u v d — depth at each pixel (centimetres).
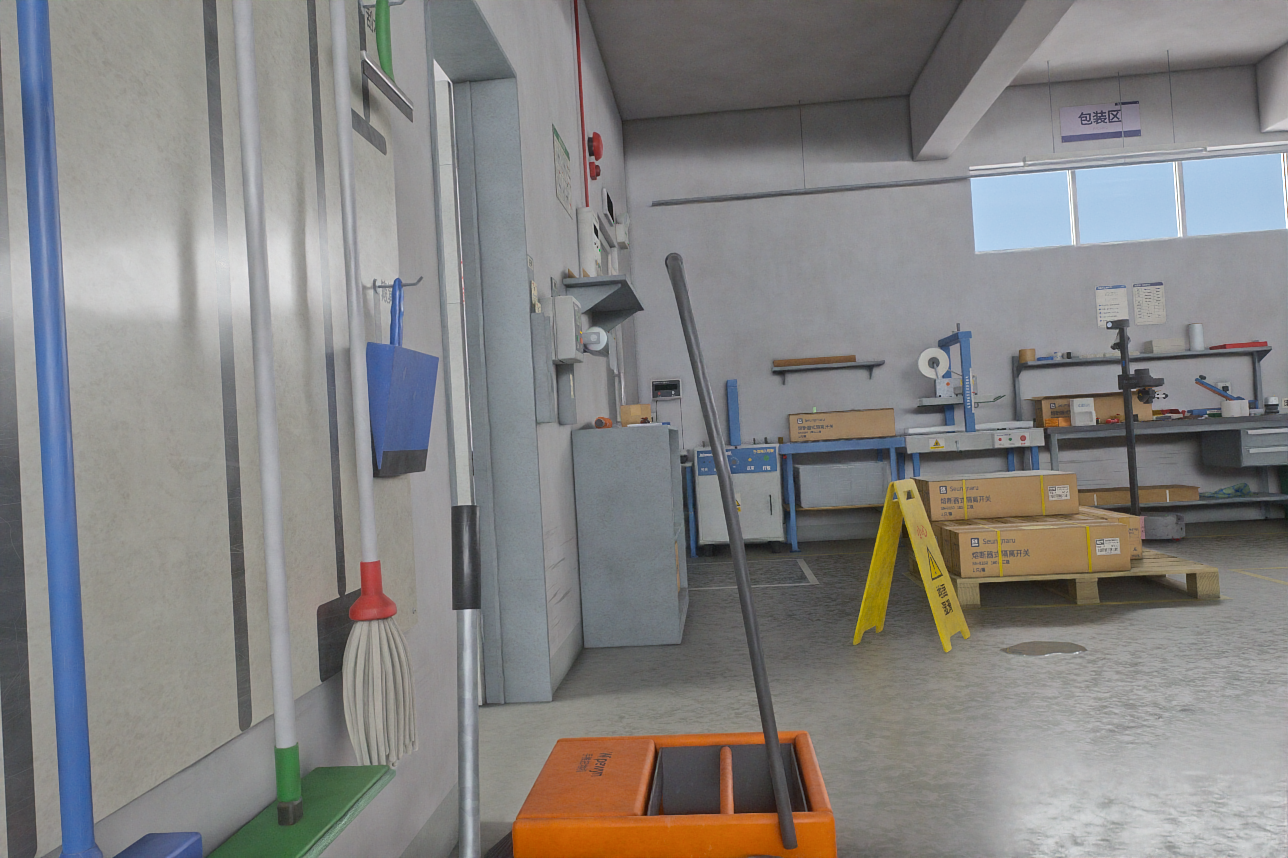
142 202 100.4
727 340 720.4
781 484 715.2
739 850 145.5
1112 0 568.4
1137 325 694.0
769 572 565.1
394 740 141.3
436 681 193.8
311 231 142.7
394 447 161.4
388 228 177.3
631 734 268.3
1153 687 284.1
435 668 193.6
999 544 422.1
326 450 143.4
